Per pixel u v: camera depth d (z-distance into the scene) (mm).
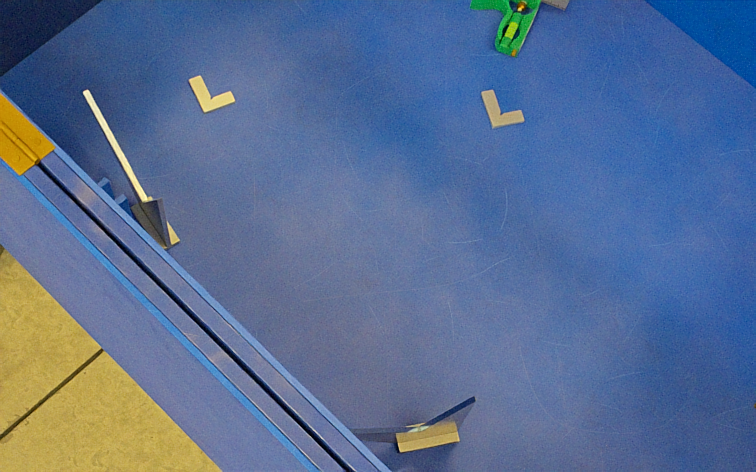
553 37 1311
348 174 1241
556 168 1252
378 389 1157
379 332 1178
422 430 1100
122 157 1166
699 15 1283
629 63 1302
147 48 1289
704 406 1161
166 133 1252
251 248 1207
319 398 1151
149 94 1268
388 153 1252
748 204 1244
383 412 1148
